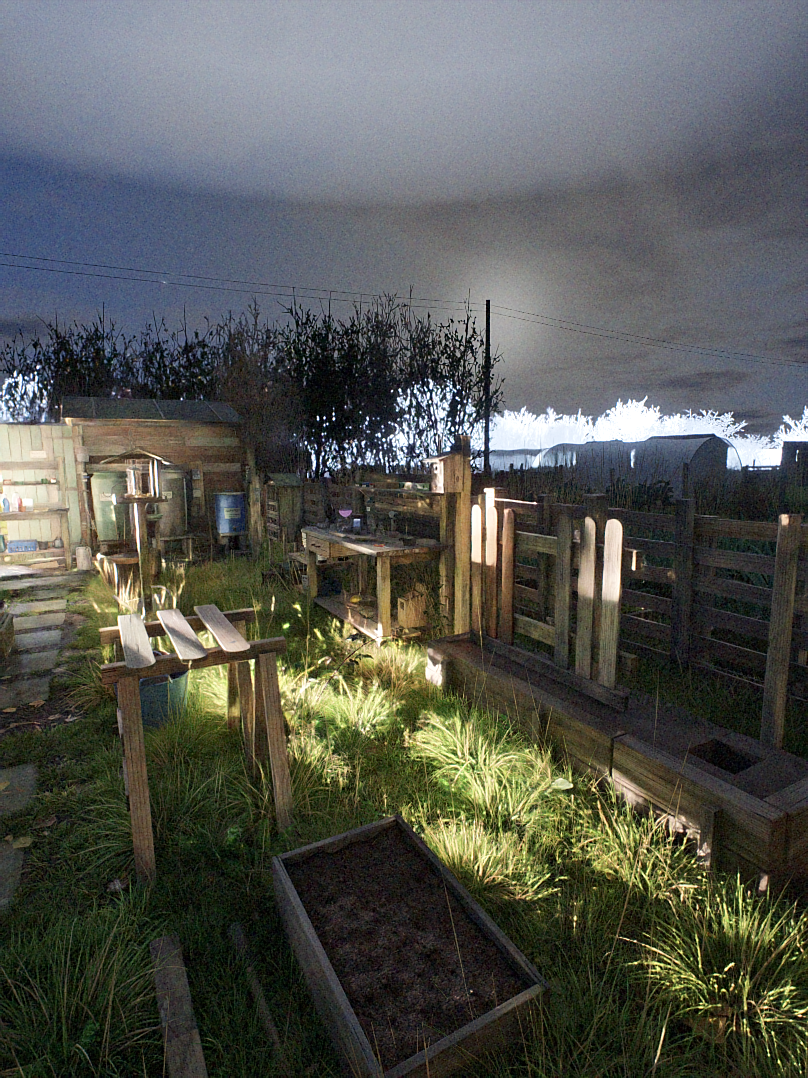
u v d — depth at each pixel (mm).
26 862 2020
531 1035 1295
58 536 8474
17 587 6534
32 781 2532
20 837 2153
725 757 2183
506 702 2746
